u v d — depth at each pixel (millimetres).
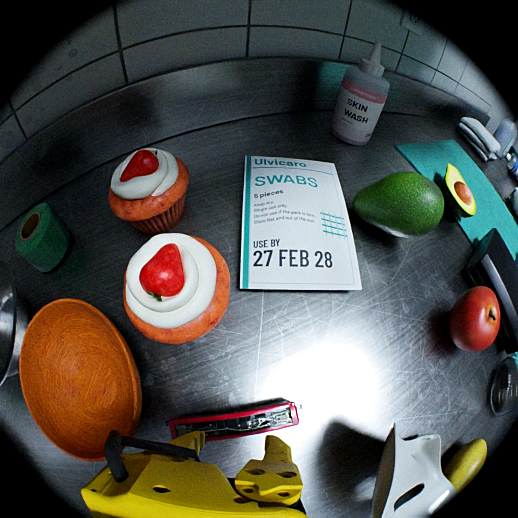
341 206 230
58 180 238
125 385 154
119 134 240
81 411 139
